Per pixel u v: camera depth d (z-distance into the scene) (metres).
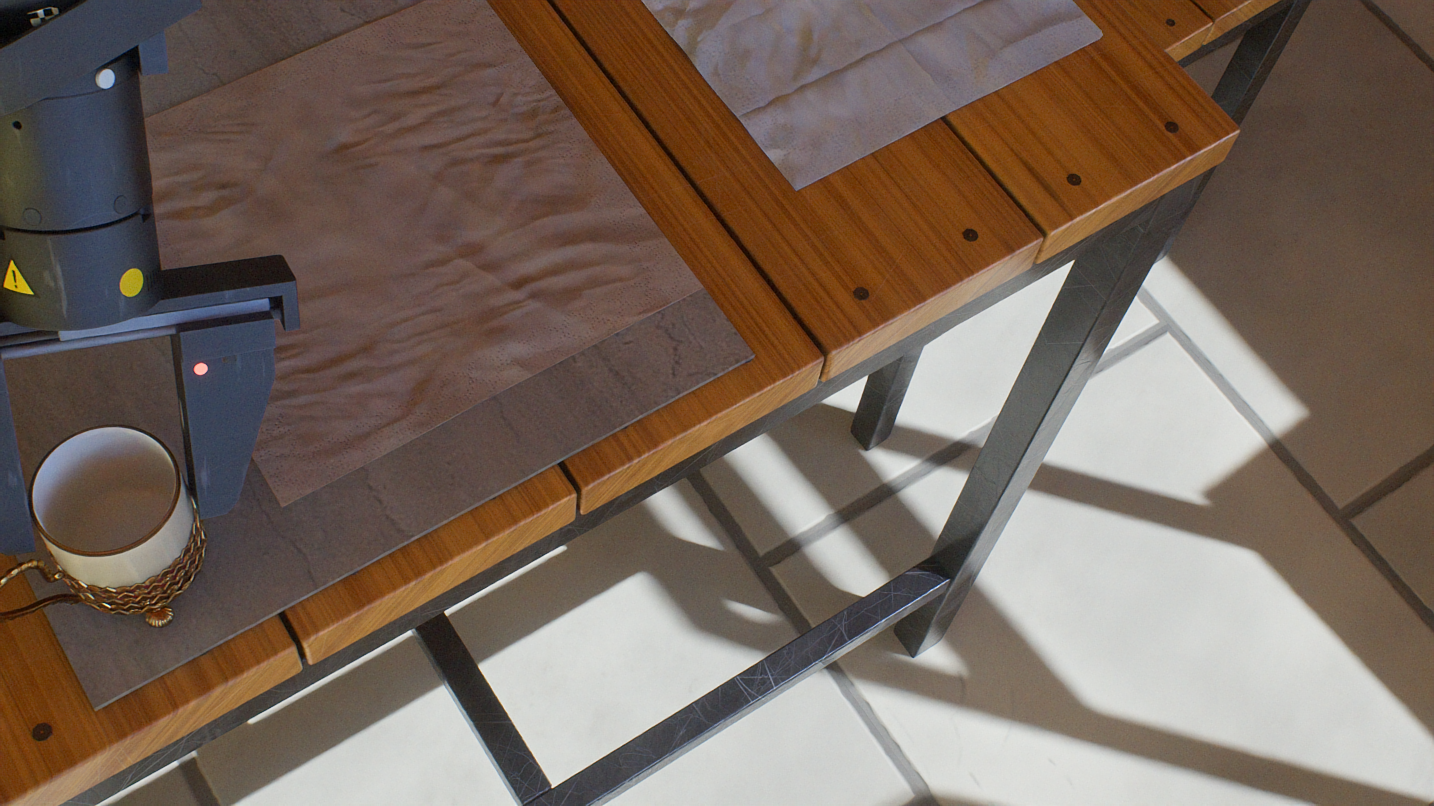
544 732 1.413
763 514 1.535
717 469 1.553
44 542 0.689
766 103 0.844
